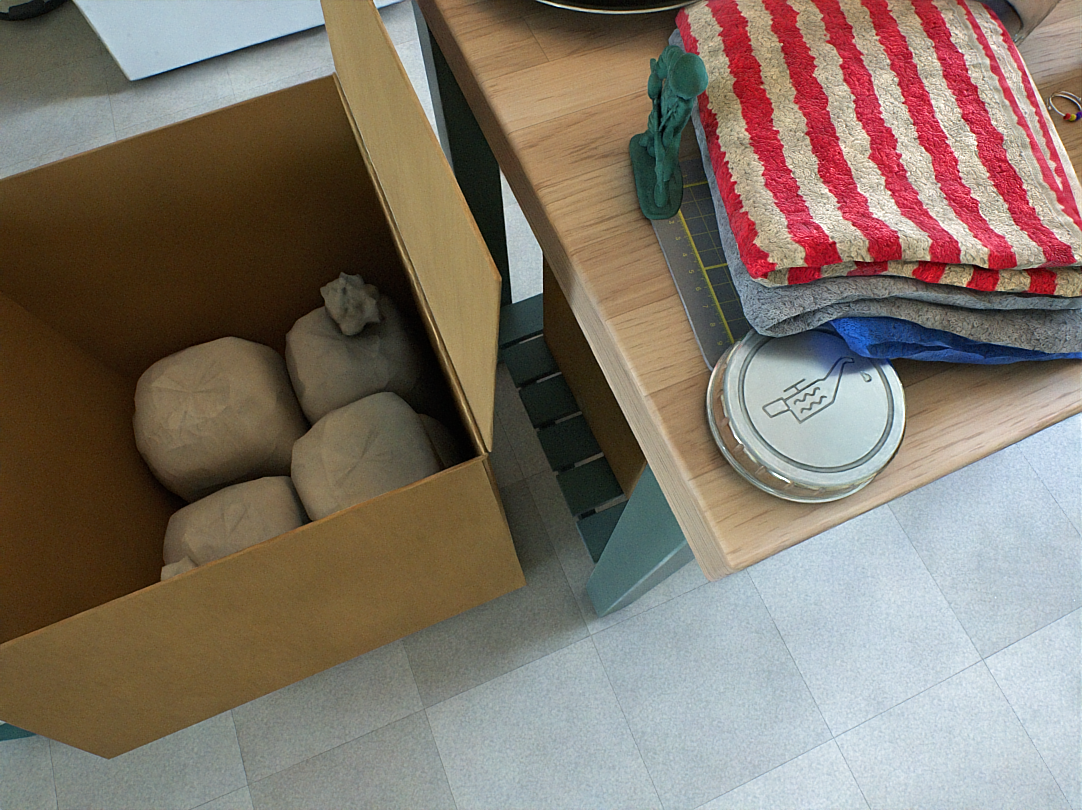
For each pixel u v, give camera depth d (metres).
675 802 1.004
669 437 0.278
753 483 0.266
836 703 1.057
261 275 0.881
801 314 0.258
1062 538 1.156
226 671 0.578
